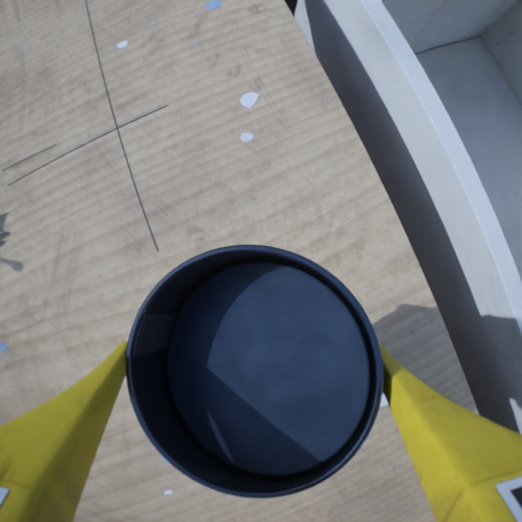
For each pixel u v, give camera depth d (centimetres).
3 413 20.3
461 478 6.0
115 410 21.7
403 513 23.3
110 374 9.3
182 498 21.5
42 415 6.9
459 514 5.5
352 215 25.5
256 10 26.5
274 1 26.8
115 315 22.6
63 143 23.4
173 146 24.4
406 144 32.2
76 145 23.5
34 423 6.6
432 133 27.8
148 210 23.7
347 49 34.0
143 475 21.3
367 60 31.7
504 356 29.7
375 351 9.9
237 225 24.4
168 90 24.9
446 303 37.3
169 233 23.7
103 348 22.2
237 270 12.8
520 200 66.8
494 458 6.3
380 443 23.8
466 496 5.6
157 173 24.1
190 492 21.6
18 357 21.1
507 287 26.4
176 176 24.2
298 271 11.9
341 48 35.0
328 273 10.5
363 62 32.5
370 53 30.6
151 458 21.6
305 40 26.7
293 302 11.7
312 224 25.1
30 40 23.8
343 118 26.3
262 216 24.7
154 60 25.0
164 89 24.8
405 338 25.0
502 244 26.8
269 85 25.9
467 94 68.0
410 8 47.5
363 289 25.0
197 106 25.0
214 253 10.9
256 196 24.8
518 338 26.7
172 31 25.4
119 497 20.8
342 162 25.9
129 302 22.8
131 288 23.0
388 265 25.4
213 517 21.5
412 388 9.4
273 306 11.9
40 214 22.6
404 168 34.5
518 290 26.6
